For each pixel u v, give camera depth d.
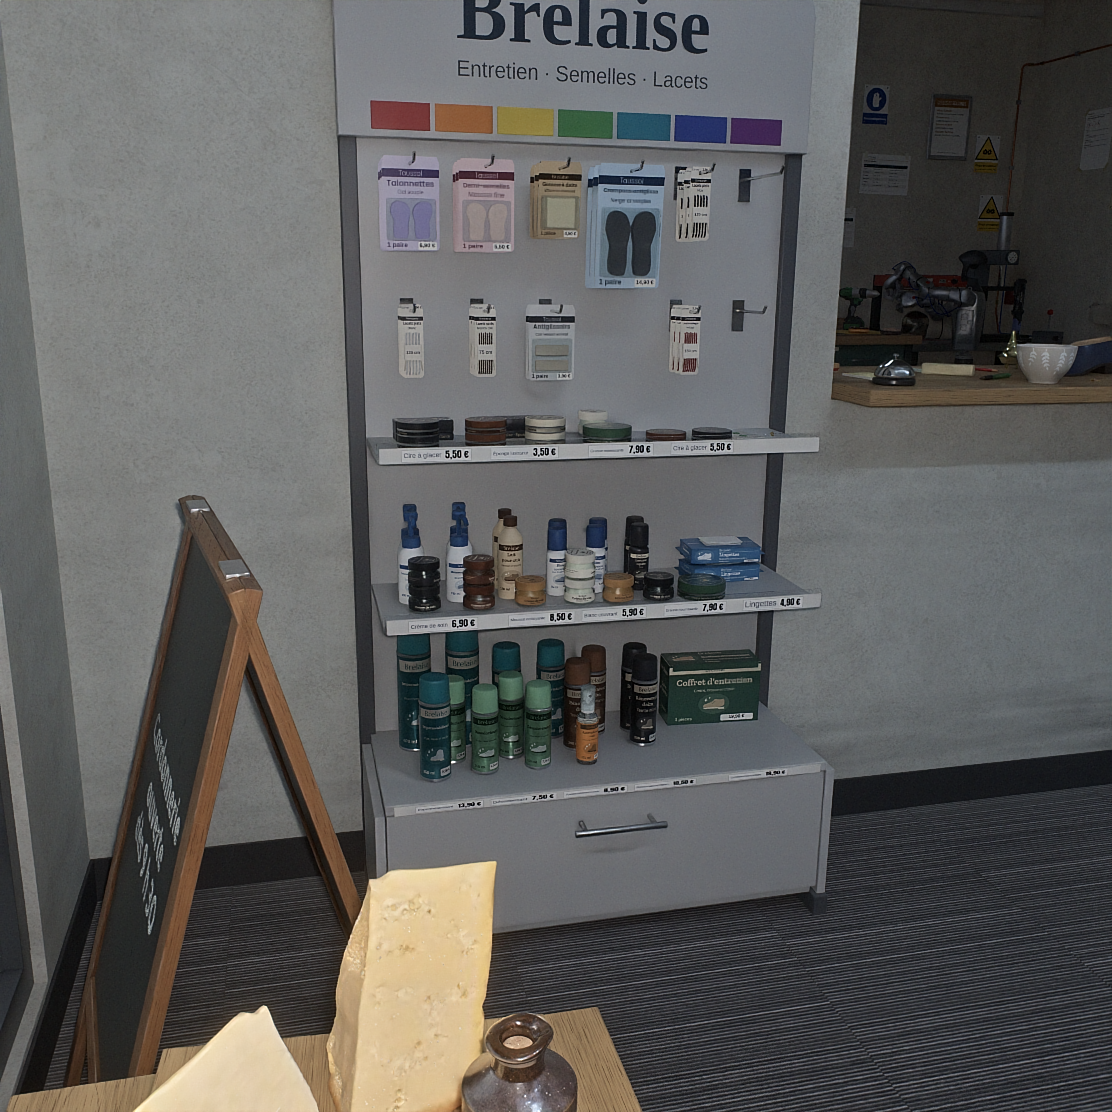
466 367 2.025
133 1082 1.039
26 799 1.659
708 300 2.105
